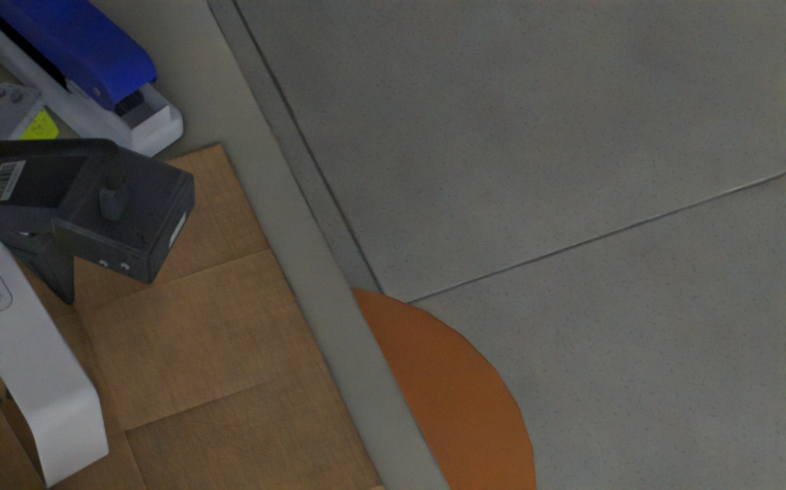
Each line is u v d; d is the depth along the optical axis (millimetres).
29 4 965
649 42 2035
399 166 1922
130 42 953
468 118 1963
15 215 720
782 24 2058
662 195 1912
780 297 1843
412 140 1942
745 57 2028
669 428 1751
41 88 989
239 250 945
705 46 2035
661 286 1846
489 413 1234
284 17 2037
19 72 999
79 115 976
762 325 1823
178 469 870
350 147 1934
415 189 1905
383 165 1922
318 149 1931
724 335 1814
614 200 1906
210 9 1047
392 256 1855
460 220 1884
